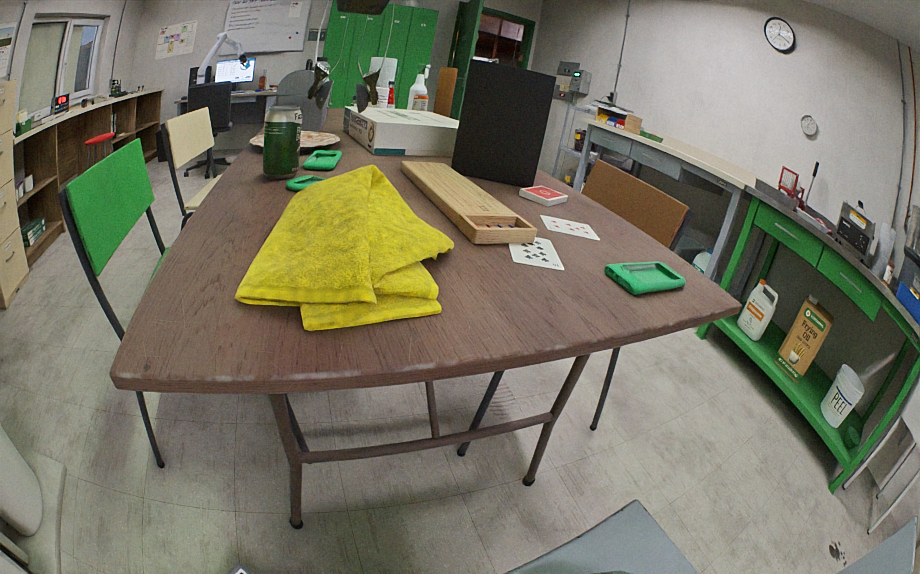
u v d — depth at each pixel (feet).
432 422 2.168
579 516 2.726
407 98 12.657
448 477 3.025
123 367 0.576
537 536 2.535
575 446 3.501
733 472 3.043
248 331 0.813
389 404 3.695
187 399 3.004
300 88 3.013
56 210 4.563
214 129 8.612
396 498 2.740
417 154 2.806
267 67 11.423
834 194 3.934
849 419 2.824
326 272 0.933
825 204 4.228
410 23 11.124
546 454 3.384
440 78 4.001
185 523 1.849
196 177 9.074
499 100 2.186
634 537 1.223
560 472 3.189
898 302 1.567
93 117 6.052
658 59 8.249
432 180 1.963
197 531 1.842
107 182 1.575
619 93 10.105
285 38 11.017
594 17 10.374
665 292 1.406
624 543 1.199
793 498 2.367
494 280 1.246
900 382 1.791
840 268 2.873
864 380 2.959
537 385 4.290
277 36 10.847
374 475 2.908
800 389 3.682
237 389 0.692
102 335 3.193
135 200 2.044
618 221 2.205
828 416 2.925
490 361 0.906
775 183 5.537
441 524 2.577
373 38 11.044
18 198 2.825
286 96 3.012
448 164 2.685
